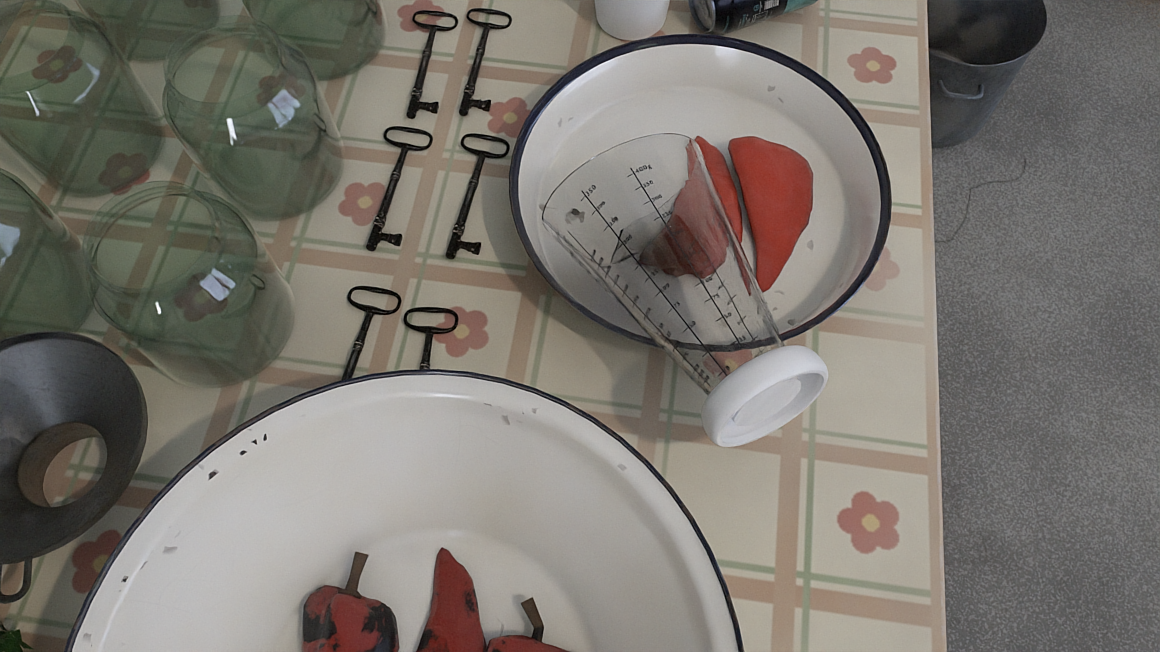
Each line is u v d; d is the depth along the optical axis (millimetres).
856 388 609
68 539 494
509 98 719
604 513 508
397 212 672
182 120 710
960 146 1653
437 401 511
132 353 621
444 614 533
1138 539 1336
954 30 1697
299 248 658
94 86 725
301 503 524
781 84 692
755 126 703
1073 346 1475
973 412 1424
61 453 590
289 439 504
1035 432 1409
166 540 477
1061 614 1289
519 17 757
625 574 506
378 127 707
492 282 645
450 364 617
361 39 747
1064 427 1413
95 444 592
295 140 701
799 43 744
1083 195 1605
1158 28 1779
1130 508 1356
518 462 525
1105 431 1410
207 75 730
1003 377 1451
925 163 690
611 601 517
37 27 753
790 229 654
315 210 673
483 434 521
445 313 634
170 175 687
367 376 505
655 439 593
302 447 510
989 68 1454
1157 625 1282
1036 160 1639
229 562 506
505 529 552
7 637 500
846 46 742
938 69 1477
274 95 721
